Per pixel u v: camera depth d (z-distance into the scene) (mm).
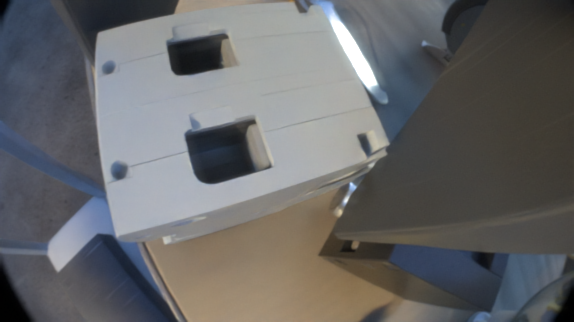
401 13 199
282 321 110
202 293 106
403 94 169
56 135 843
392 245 72
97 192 612
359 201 66
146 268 622
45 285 639
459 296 70
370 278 110
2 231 628
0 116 763
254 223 123
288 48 50
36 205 732
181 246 111
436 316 125
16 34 893
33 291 606
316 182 51
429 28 203
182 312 102
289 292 116
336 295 119
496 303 136
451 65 55
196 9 154
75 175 487
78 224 602
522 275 149
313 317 114
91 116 912
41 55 914
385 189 56
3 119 766
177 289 104
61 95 896
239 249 117
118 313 479
